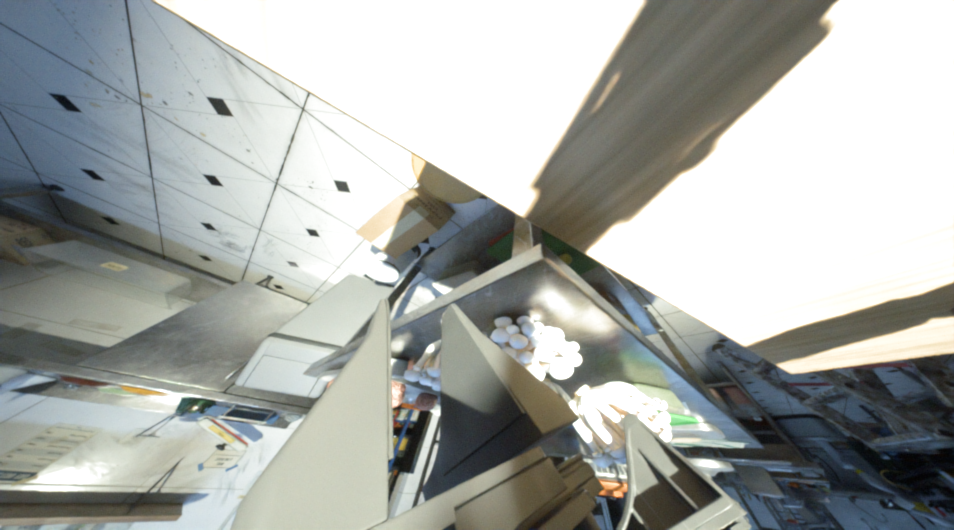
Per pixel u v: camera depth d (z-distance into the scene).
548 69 0.116
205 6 0.110
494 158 0.152
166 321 1.088
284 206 1.080
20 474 0.917
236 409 1.227
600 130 0.135
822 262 0.194
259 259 1.421
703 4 0.096
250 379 0.935
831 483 3.738
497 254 0.887
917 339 0.267
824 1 0.093
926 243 0.172
